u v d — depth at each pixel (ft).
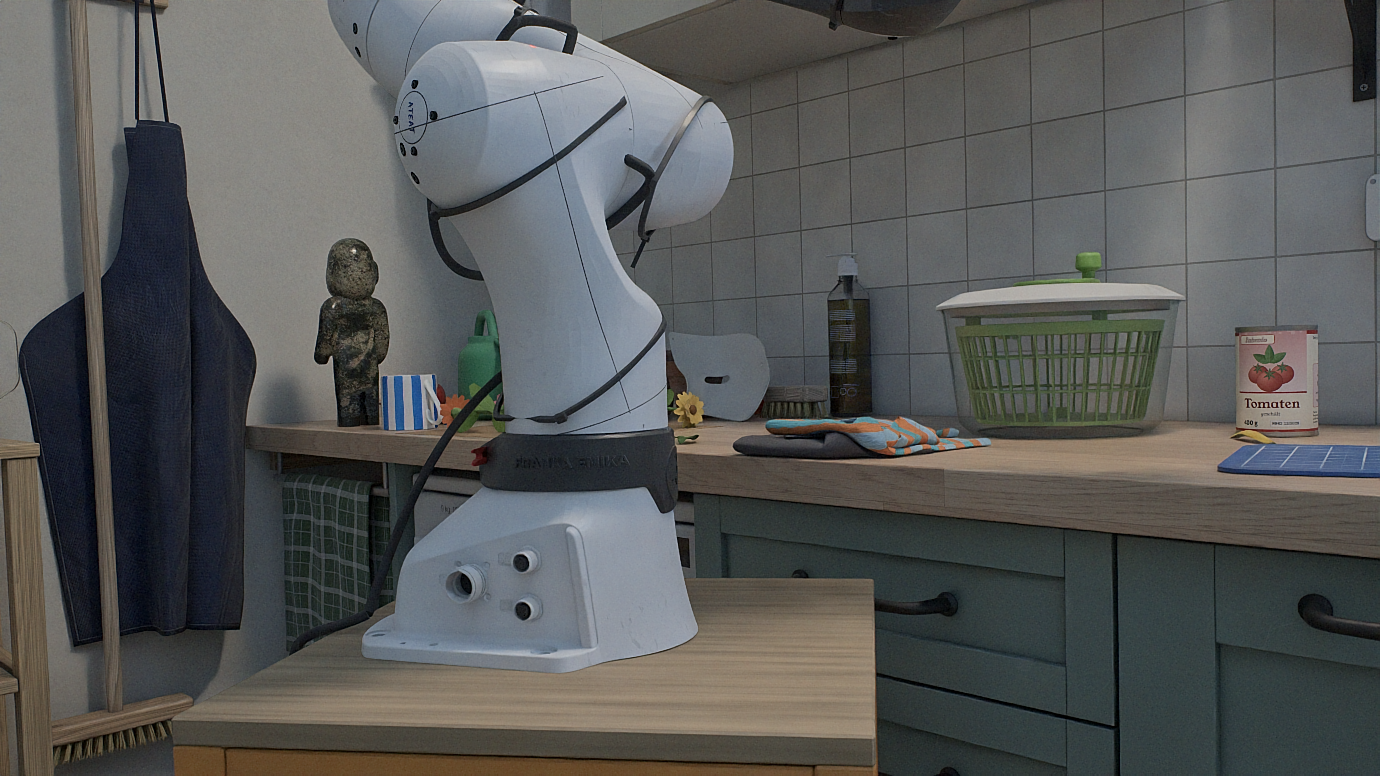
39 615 4.711
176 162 5.723
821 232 5.684
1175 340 4.431
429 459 2.877
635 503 2.335
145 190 5.660
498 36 2.479
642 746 1.845
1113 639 2.728
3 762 5.301
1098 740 2.766
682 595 2.433
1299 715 2.453
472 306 7.270
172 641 5.975
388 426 5.365
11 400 5.433
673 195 2.479
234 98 6.173
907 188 5.298
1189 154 4.355
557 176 2.189
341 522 5.583
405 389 5.336
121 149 5.768
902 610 3.009
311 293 6.499
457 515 2.410
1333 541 2.303
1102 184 4.612
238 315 6.202
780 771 1.815
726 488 3.554
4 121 5.398
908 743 3.210
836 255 5.396
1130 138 4.518
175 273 5.698
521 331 2.315
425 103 2.111
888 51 5.334
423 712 1.969
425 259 7.023
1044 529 2.841
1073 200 4.706
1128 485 2.609
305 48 6.456
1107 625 2.733
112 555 5.580
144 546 5.724
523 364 2.325
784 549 3.513
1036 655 2.904
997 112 4.938
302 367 6.466
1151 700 2.664
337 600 5.685
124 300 5.632
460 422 2.919
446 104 2.093
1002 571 2.962
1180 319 4.413
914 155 5.260
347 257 5.694
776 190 5.885
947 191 5.142
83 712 5.674
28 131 5.470
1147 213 4.485
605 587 2.269
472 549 2.331
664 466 2.386
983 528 2.968
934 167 5.185
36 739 4.708
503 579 2.312
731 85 6.112
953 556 3.039
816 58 5.630
